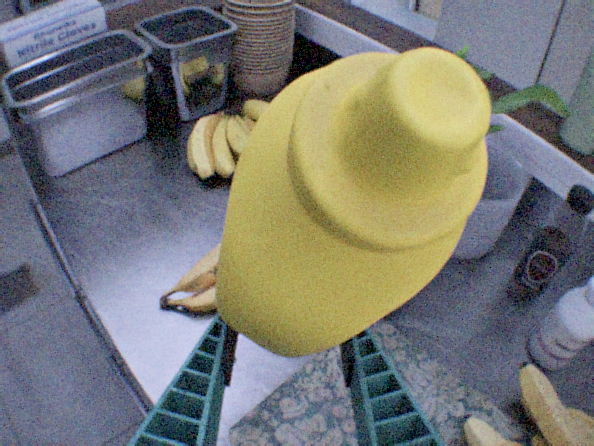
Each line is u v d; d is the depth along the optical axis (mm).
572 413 468
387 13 3722
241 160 106
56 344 1461
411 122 63
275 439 475
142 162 789
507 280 650
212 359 141
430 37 3425
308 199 85
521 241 707
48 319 1527
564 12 1239
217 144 756
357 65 87
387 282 100
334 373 536
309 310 104
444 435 481
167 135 846
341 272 97
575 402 506
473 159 73
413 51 66
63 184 741
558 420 417
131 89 729
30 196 1959
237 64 911
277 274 102
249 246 103
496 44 1528
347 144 78
